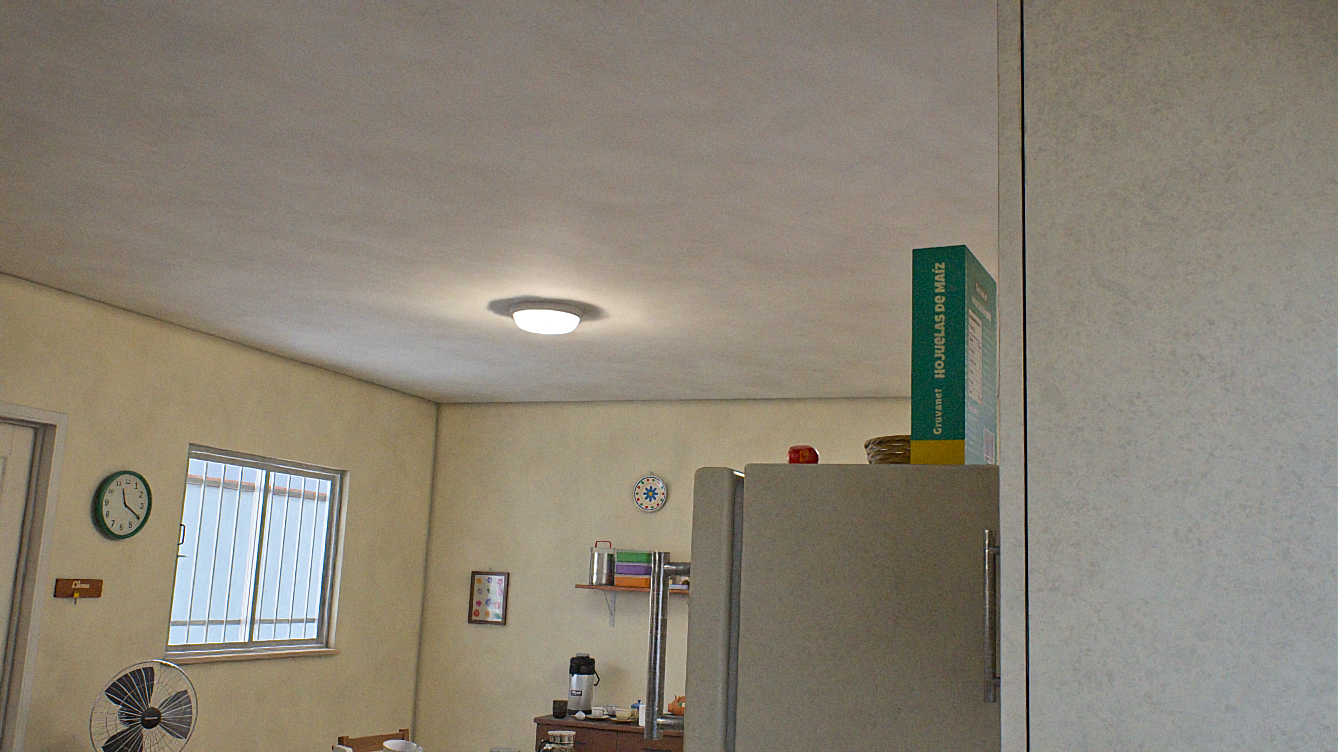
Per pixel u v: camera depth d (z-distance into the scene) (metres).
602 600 6.573
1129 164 0.878
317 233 3.649
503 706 6.668
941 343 1.413
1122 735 0.811
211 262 4.060
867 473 1.320
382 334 5.164
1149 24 0.892
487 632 6.786
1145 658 0.815
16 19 2.282
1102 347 0.862
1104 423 0.852
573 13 2.156
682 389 6.260
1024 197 0.931
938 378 1.407
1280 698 0.782
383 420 6.623
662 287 4.122
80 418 4.672
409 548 6.843
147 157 3.030
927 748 1.245
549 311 4.429
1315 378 0.809
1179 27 0.884
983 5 2.059
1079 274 0.877
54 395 4.559
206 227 3.639
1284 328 0.821
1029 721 0.834
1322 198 0.828
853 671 1.287
